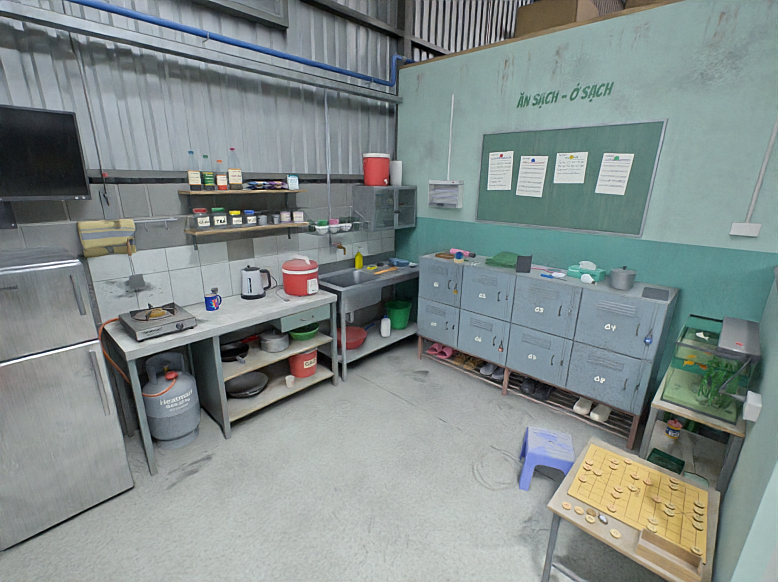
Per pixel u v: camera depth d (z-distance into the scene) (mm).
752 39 1997
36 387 1657
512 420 2709
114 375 2350
